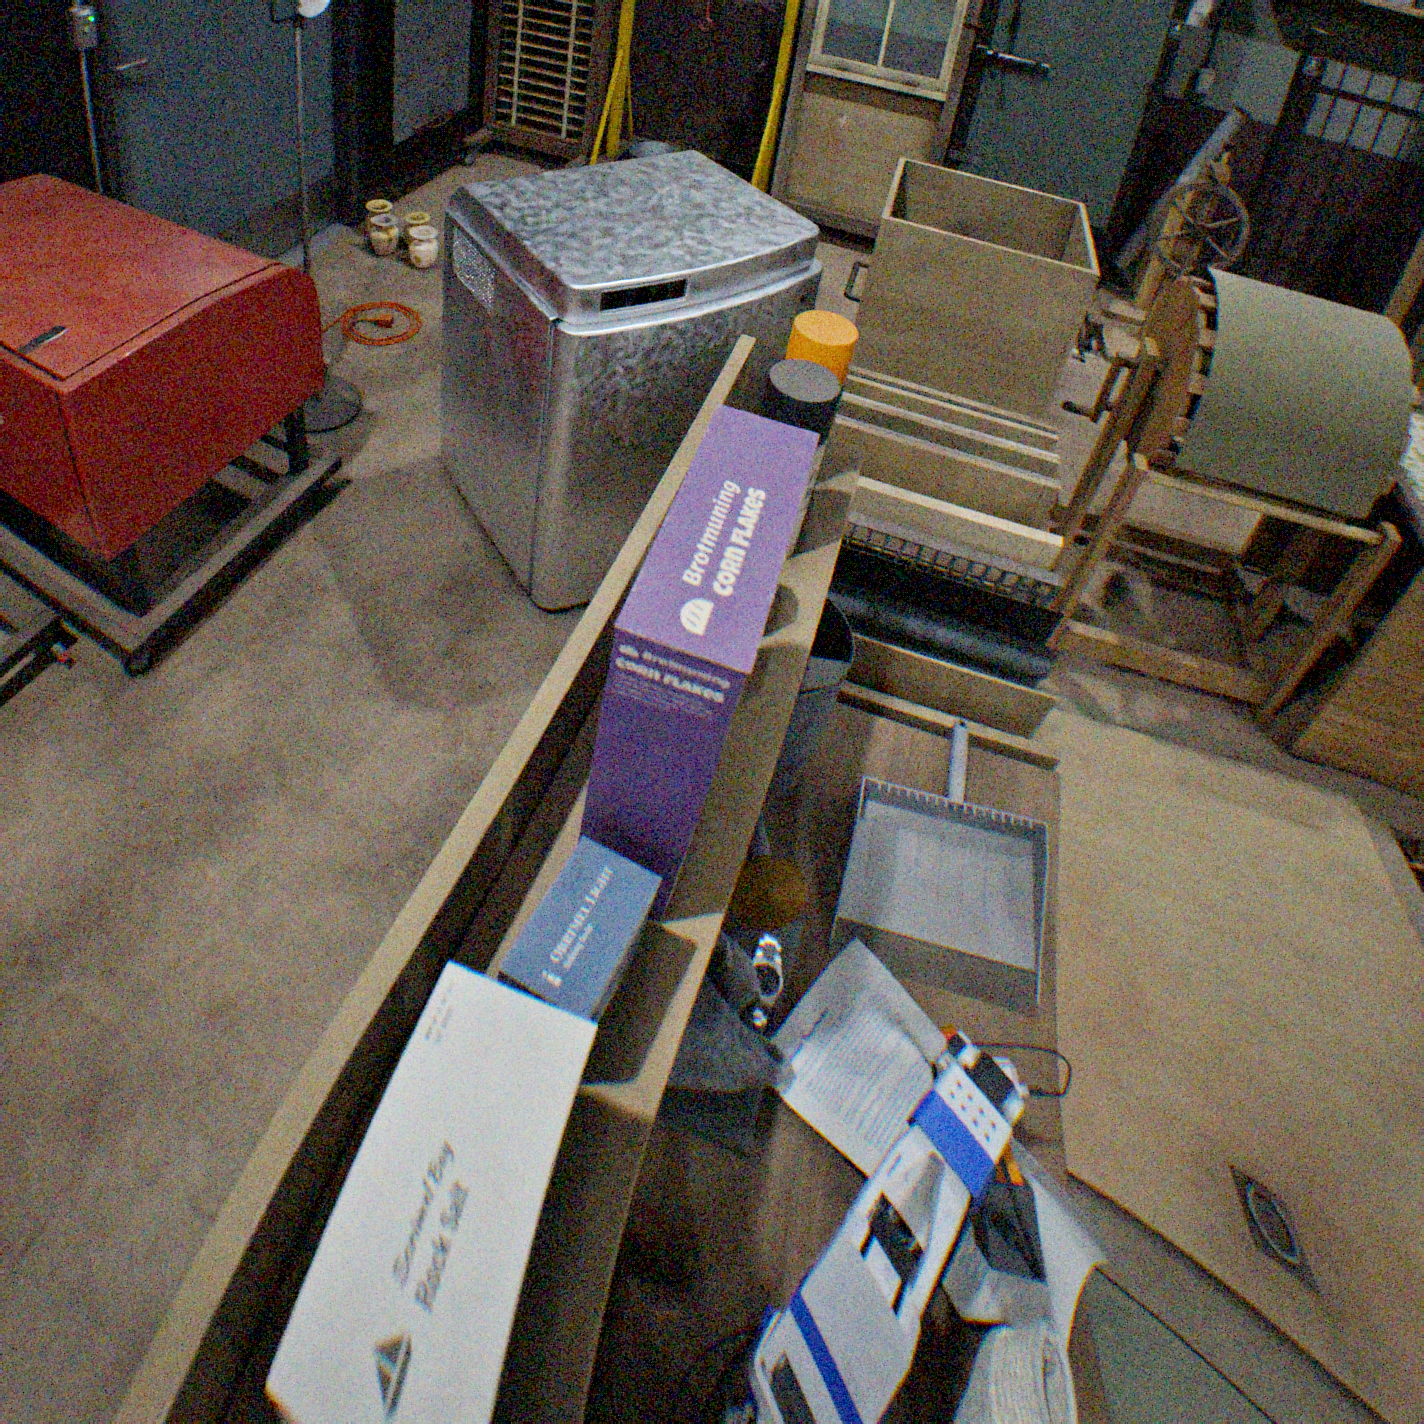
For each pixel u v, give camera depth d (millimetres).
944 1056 580
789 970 815
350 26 3580
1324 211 3638
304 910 1448
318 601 2145
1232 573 2353
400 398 2932
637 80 4894
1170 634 2198
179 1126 1116
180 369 1758
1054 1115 696
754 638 405
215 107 3105
